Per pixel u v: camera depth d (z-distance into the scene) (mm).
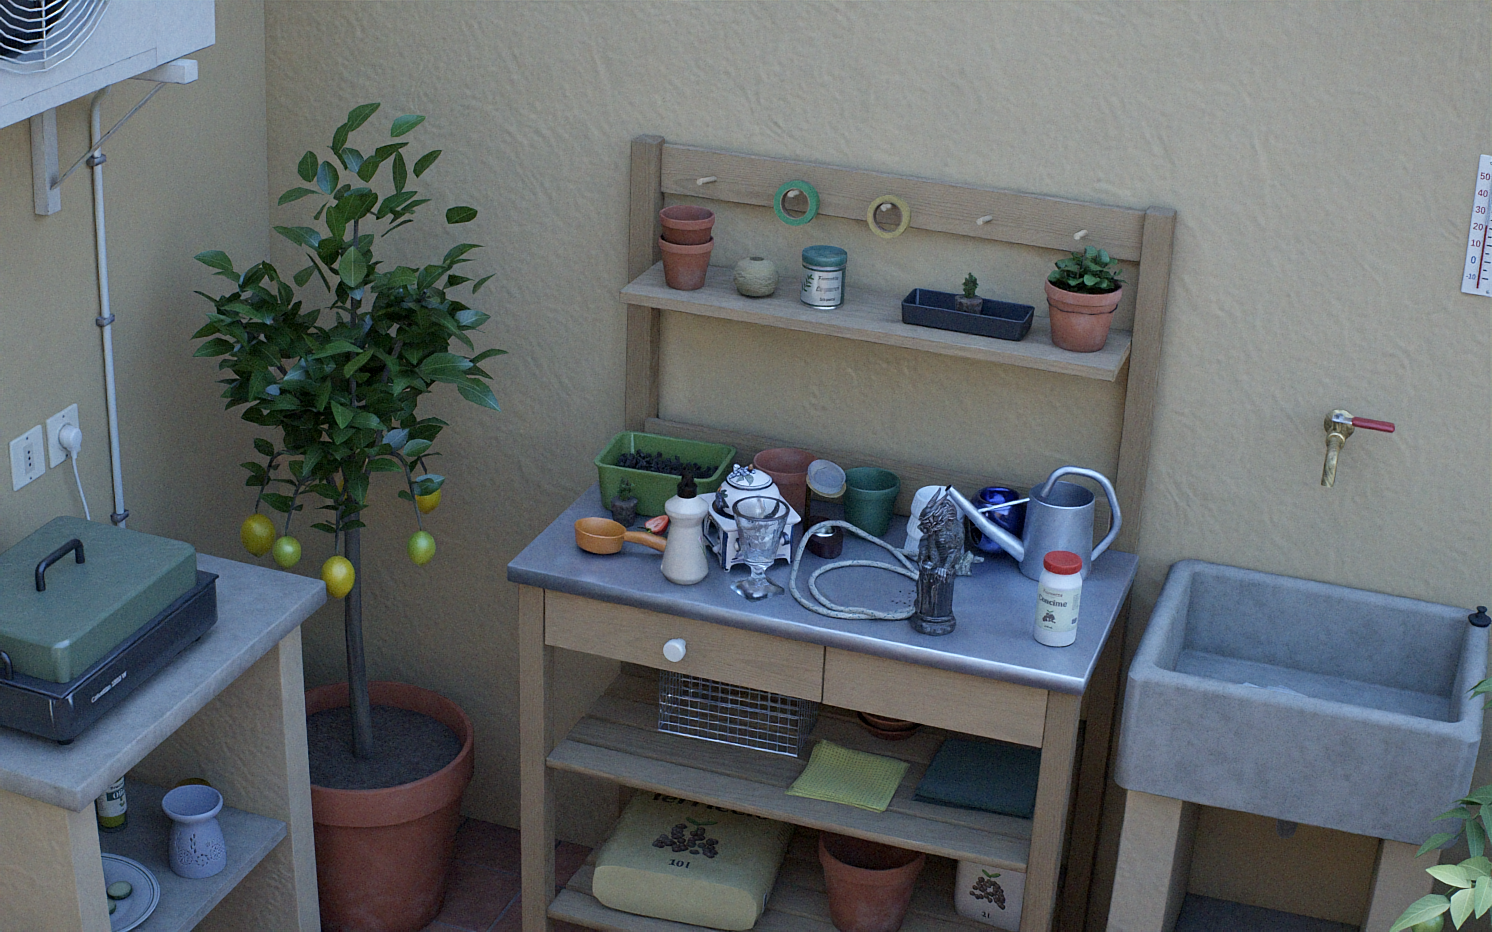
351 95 3763
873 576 3407
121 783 3435
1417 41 3119
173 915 3257
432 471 3993
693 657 3360
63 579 3030
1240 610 3508
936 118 3424
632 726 3656
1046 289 3322
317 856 3759
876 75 3431
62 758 2882
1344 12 3142
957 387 3582
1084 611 3324
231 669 3172
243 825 3504
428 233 3812
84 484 3487
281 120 3829
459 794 3795
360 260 3393
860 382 3637
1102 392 3499
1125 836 3335
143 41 2972
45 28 2731
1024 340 3368
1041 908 3316
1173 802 3285
